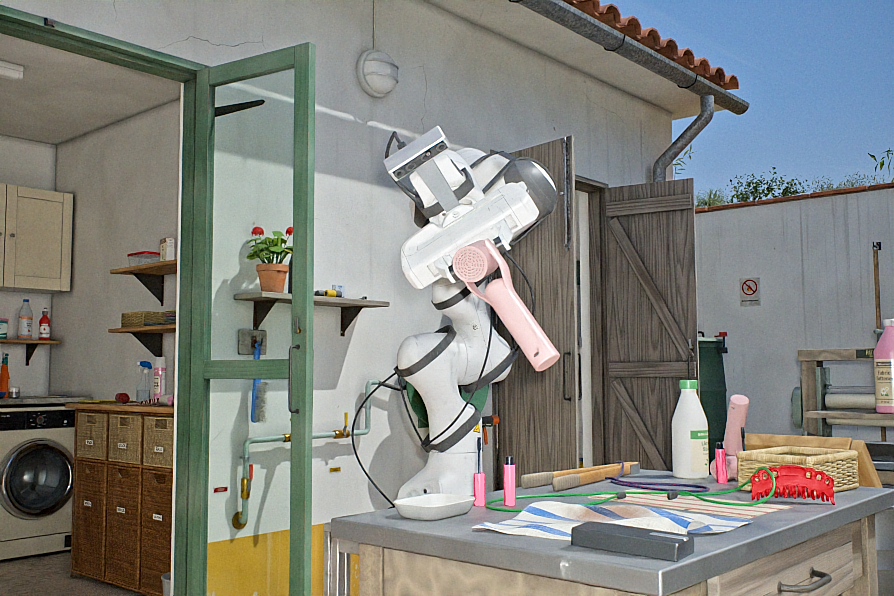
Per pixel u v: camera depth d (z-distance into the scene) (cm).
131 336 509.6
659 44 496.0
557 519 130.6
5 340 538.0
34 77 453.8
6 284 530.6
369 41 375.8
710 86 520.5
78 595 417.5
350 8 368.6
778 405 502.5
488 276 185.3
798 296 498.5
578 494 155.9
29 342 548.6
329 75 357.8
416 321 387.9
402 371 181.4
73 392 552.6
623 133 531.5
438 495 142.1
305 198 279.7
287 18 343.2
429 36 404.8
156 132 504.0
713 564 106.8
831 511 138.5
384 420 370.1
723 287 528.2
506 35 444.9
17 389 529.0
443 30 412.4
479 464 146.1
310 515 273.6
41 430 511.1
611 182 517.9
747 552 114.2
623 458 493.8
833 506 143.2
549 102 474.5
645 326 492.2
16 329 562.7
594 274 512.4
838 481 159.5
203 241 302.5
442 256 120.5
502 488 420.9
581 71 498.5
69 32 277.0
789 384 499.1
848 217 483.0
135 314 468.1
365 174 369.8
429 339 182.0
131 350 508.7
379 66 367.4
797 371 496.5
